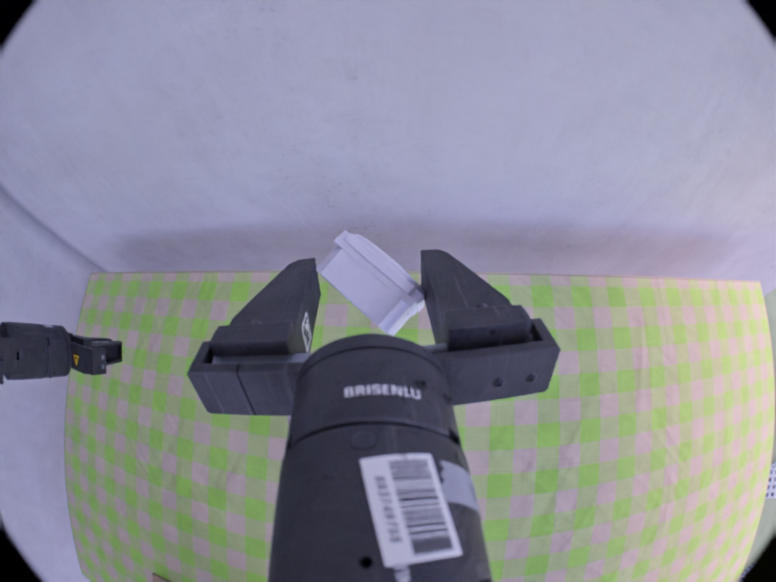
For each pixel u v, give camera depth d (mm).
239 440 453
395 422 87
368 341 113
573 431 417
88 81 259
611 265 702
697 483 337
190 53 274
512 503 389
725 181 368
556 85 313
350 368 103
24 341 181
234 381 126
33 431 466
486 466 415
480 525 73
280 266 787
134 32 222
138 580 336
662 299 471
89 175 436
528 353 127
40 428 497
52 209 511
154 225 612
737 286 455
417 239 656
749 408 358
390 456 76
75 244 676
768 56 116
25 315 509
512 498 392
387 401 92
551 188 486
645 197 465
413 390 99
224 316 531
